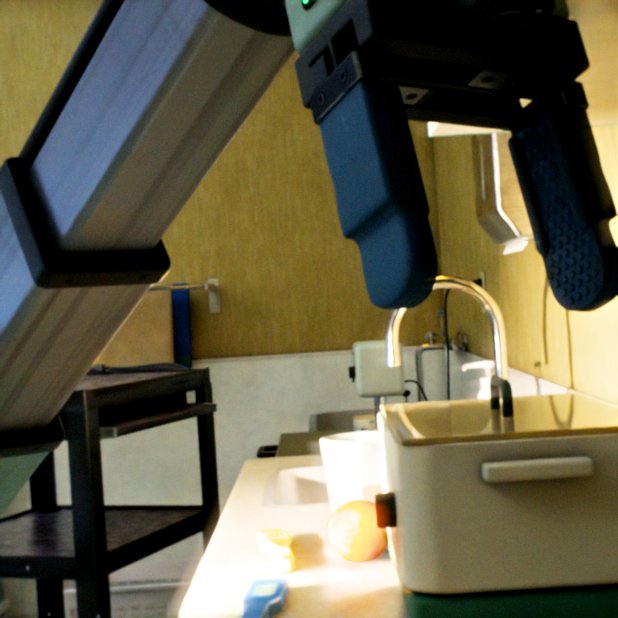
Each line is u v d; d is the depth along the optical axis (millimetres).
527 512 1137
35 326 691
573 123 444
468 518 1137
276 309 4611
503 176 2302
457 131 1615
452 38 417
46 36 4615
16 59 4616
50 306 678
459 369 4152
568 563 1137
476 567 1137
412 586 1152
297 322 4611
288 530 1775
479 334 3643
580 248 433
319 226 4609
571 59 443
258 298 4612
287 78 4608
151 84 573
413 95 442
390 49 410
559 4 452
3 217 683
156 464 4608
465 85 445
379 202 392
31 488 3560
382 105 402
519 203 2302
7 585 4614
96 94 612
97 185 617
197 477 4607
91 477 2781
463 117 466
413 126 4606
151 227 664
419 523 1143
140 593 4155
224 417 4606
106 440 4609
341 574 1473
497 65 433
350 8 411
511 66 436
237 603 1363
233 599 1382
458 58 424
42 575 2831
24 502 4612
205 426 3412
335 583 1429
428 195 4606
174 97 573
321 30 430
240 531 1791
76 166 632
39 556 2838
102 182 614
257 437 4605
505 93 455
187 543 4608
